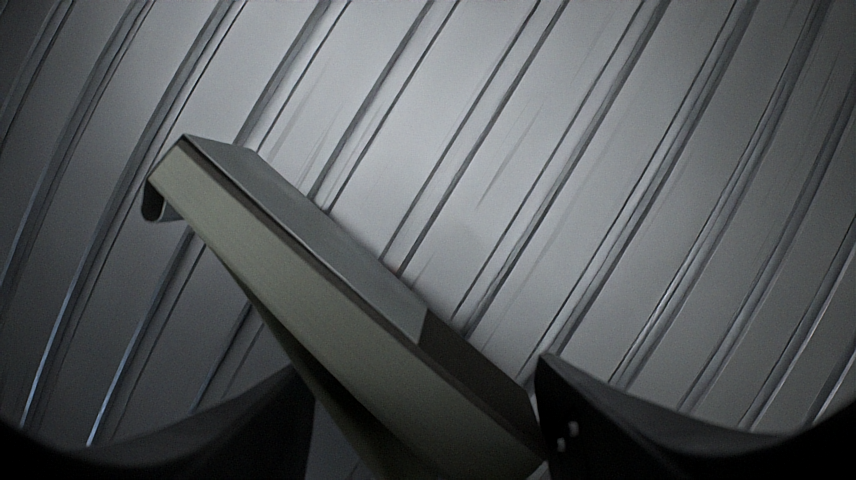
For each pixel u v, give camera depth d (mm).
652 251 241
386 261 249
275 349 240
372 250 237
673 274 242
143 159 241
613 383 259
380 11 226
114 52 232
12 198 229
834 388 254
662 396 248
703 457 60
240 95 228
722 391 249
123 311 236
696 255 254
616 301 242
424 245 237
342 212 235
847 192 241
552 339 256
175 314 237
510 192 236
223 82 227
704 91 242
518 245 246
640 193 250
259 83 228
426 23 239
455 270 239
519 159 235
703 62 233
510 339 243
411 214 248
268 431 102
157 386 240
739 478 52
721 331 246
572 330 244
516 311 241
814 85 235
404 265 239
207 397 254
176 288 248
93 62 224
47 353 238
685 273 255
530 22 240
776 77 234
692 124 237
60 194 229
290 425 117
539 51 230
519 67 242
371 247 237
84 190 230
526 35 241
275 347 240
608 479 89
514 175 235
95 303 235
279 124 230
